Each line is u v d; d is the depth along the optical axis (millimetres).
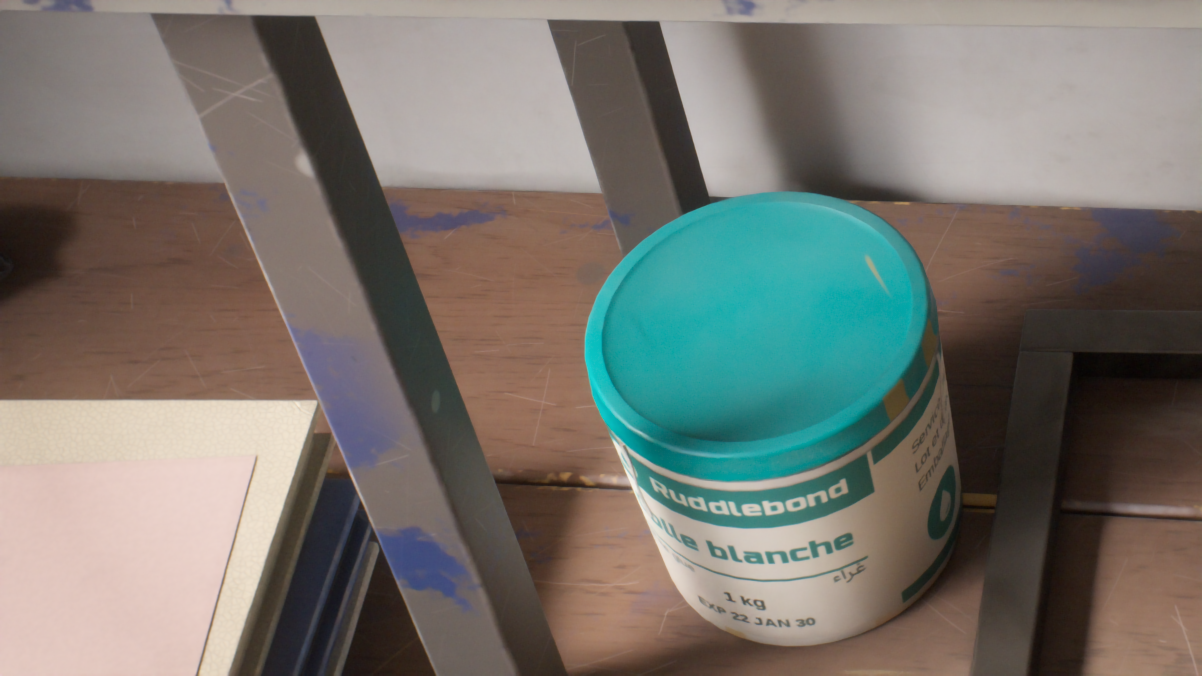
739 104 1289
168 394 1269
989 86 1253
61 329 1303
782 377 1075
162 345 1288
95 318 1304
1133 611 1120
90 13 1326
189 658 1075
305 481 1144
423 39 1298
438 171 1354
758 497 1067
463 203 1313
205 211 1336
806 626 1123
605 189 1236
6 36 1346
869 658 1126
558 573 1175
